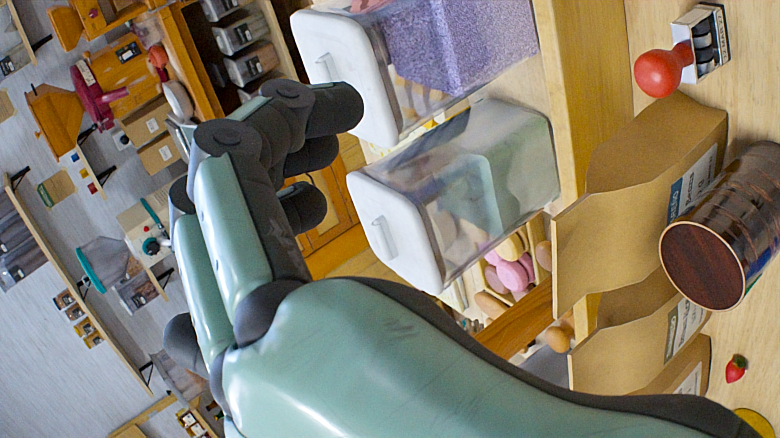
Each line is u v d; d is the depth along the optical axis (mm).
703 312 578
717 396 668
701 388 657
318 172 2661
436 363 97
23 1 2227
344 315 99
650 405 95
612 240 459
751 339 575
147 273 2931
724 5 414
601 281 490
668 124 474
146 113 2509
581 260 467
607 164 453
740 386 623
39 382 2908
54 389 2977
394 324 99
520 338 687
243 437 117
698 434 89
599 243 463
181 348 172
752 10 394
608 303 534
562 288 469
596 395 102
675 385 606
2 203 2377
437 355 98
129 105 2354
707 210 407
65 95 2191
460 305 1371
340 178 2730
